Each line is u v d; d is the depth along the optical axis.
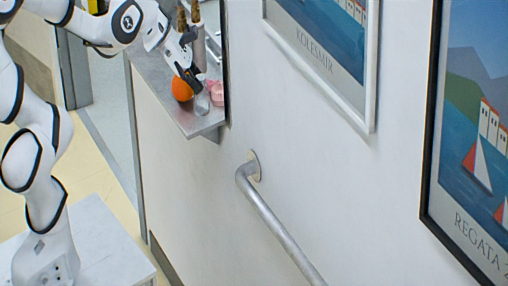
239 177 2.718
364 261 2.310
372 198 2.200
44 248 2.638
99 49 2.789
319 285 2.401
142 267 2.741
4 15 2.444
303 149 2.464
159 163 3.608
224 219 3.118
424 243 2.044
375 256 2.254
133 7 2.715
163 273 3.891
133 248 2.799
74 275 2.711
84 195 4.264
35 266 2.636
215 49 3.166
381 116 2.077
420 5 1.848
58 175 4.372
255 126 2.708
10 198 4.266
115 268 2.741
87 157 4.462
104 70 4.990
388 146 2.081
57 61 4.584
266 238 2.834
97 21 2.783
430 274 2.052
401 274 2.164
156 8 2.774
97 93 4.839
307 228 2.558
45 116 2.544
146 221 3.963
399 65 1.965
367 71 2.033
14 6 2.459
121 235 2.842
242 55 2.670
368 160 2.174
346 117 2.219
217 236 3.219
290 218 2.643
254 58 2.602
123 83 4.897
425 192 1.947
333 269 2.475
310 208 2.511
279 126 2.563
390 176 2.104
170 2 3.341
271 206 2.742
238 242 3.053
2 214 4.189
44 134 2.526
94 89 4.866
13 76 2.490
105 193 4.269
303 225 2.576
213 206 3.183
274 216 2.592
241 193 2.928
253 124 2.717
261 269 2.930
